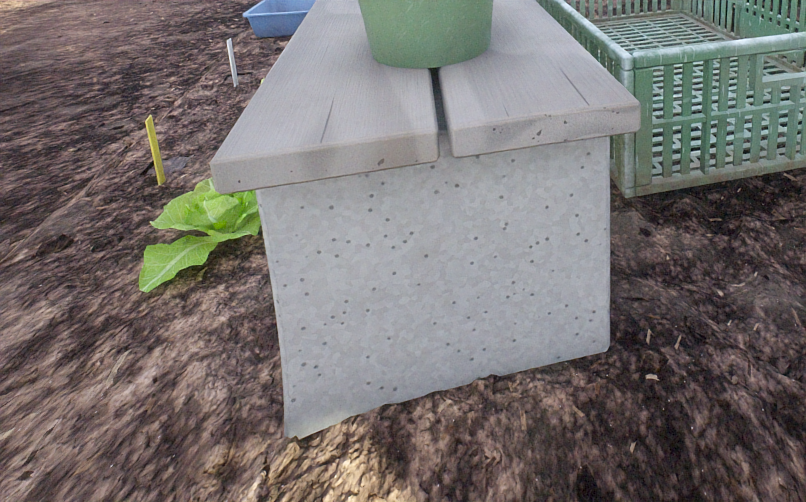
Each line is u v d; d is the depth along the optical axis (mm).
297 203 328
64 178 867
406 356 371
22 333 485
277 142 286
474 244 361
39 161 929
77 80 1272
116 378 429
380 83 357
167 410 401
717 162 585
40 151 960
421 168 340
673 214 582
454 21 375
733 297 477
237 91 922
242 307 464
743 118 578
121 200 632
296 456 360
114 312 485
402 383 375
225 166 273
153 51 1455
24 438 418
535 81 349
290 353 351
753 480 367
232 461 367
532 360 395
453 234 356
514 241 367
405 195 342
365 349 363
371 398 372
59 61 1415
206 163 693
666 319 437
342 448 357
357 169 288
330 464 351
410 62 380
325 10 552
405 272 355
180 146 748
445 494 343
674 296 465
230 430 378
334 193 331
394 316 361
